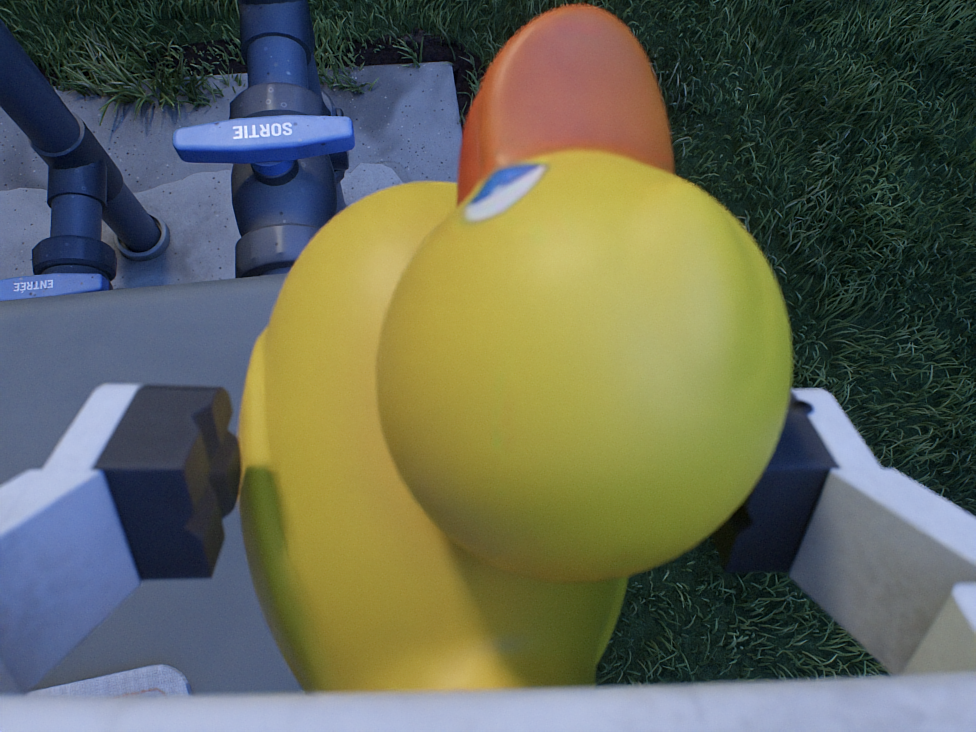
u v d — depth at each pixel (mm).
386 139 1124
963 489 1077
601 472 61
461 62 1184
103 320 279
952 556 72
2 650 71
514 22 1229
